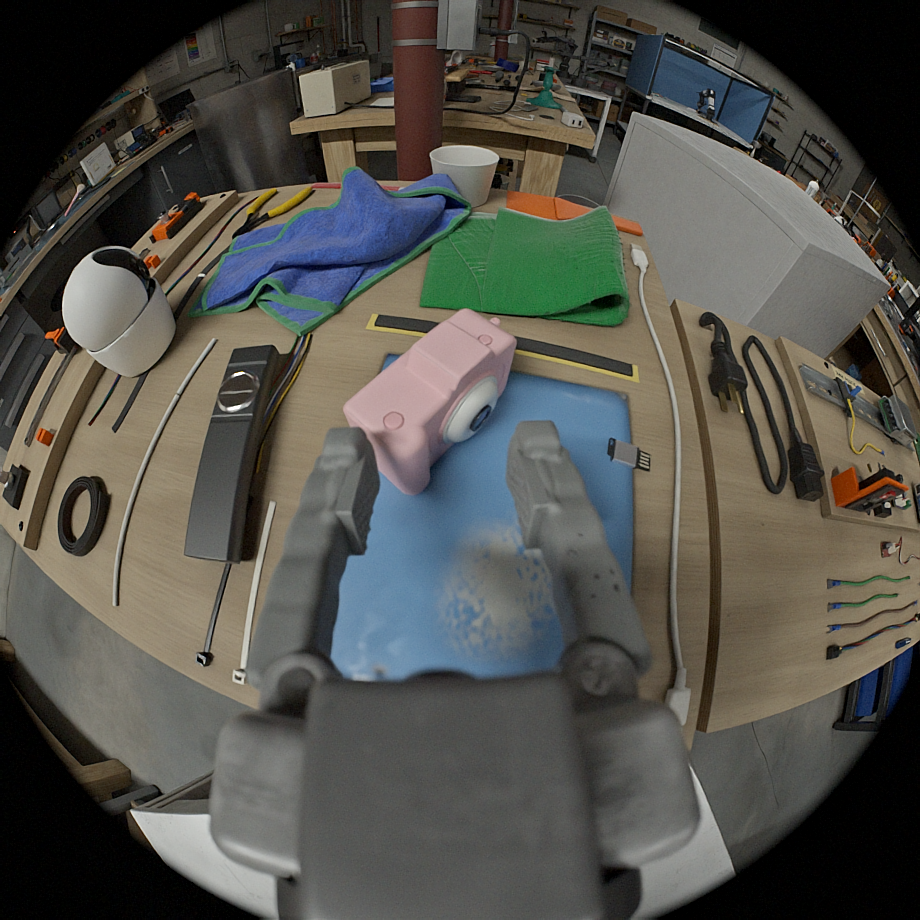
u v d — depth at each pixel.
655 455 0.218
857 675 0.140
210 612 0.164
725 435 0.229
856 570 0.182
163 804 0.157
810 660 0.155
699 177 0.538
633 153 0.687
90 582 0.157
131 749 0.627
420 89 0.394
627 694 0.060
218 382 0.227
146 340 0.206
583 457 0.211
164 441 0.206
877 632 0.152
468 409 0.171
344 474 0.119
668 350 0.259
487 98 0.634
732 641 0.168
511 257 0.274
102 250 0.154
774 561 0.189
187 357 0.237
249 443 0.187
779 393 0.253
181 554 0.176
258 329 0.248
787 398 0.238
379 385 0.160
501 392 0.220
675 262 0.738
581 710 0.058
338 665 0.158
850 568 0.184
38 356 0.651
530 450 0.125
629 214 0.823
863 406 0.250
